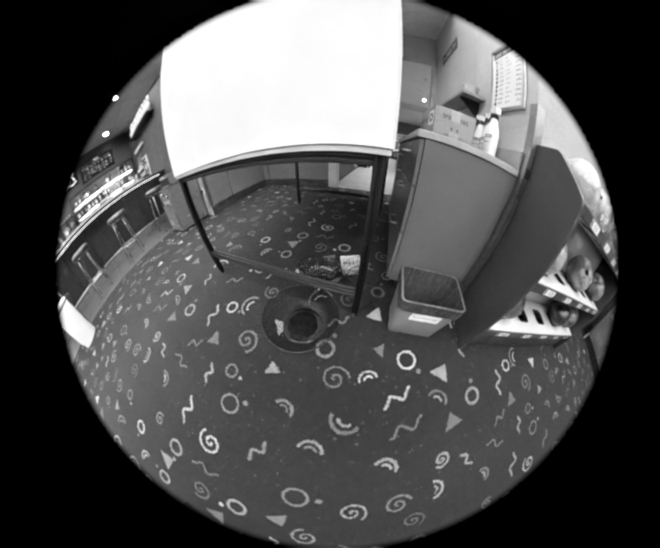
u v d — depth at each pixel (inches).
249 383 22.54
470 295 28.42
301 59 6.54
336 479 10.97
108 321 18.79
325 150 13.91
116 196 28.70
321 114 11.03
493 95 9.97
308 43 4.96
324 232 58.96
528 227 13.01
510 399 14.90
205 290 37.33
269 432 16.51
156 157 50.65
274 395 21.68
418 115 209.24
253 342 28.73
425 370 25.00
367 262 23.09
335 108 10.35
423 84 93.41
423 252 30.24
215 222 68.75
